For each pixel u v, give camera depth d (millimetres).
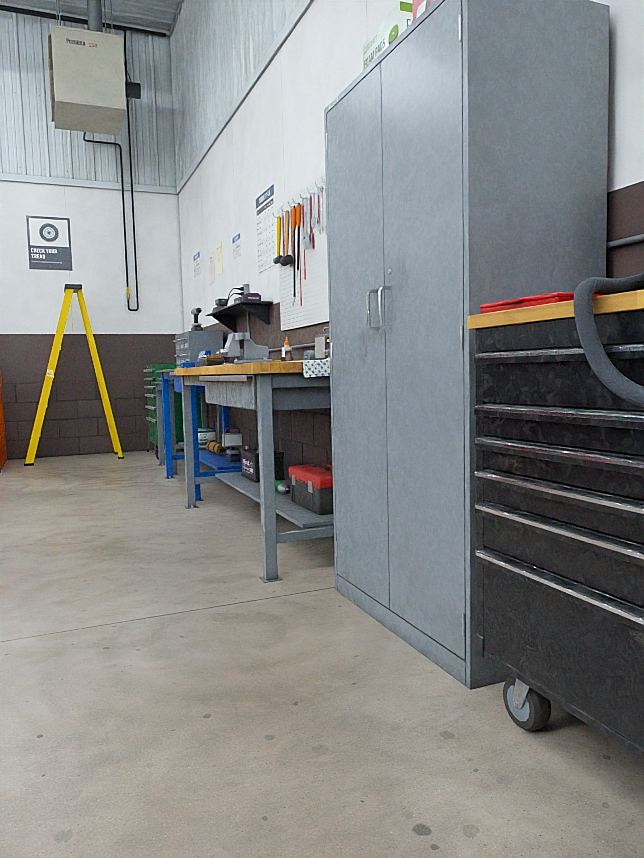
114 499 4589
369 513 2248
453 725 1575
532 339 1363
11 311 6914
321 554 3078
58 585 2714
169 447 5457
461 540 1743
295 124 4010
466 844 1180
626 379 1083
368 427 2217
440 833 1210
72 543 3397
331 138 2360
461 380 1701
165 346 7557
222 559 3035
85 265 7162
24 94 6813
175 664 1945
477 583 1593
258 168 4728
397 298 1985
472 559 1716
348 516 2412
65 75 5738
